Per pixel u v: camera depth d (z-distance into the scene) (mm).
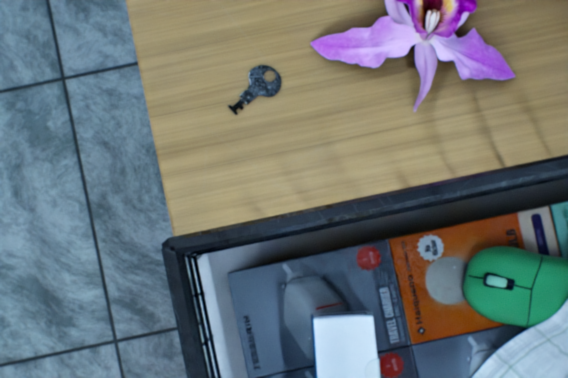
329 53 887
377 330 945
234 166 892
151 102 895
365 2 899
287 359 944
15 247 1508
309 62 897
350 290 947
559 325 913
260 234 772
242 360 1002
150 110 895
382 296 947
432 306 947
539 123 894
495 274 920
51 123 1517
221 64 897
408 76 896
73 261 1507
